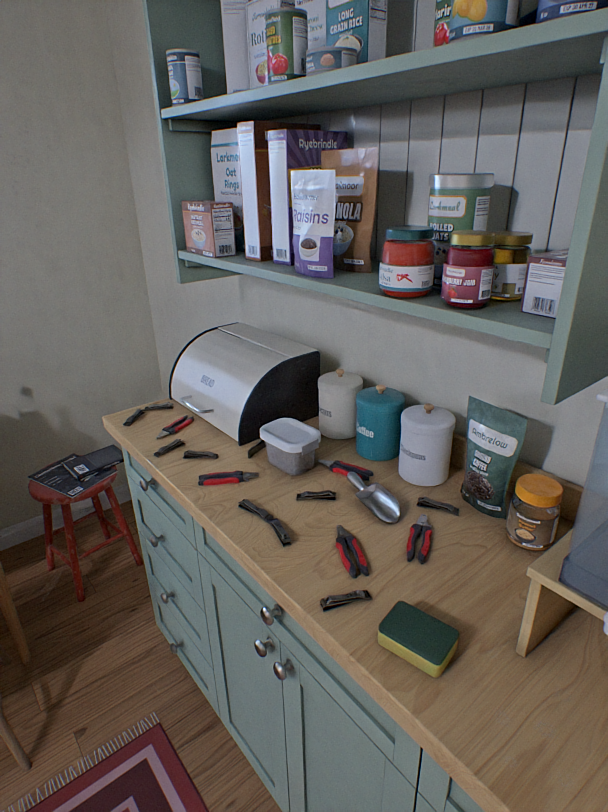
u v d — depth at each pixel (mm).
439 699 639
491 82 801
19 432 2180
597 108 524
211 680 1410
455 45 626
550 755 576
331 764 949
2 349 2039
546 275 685
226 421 1268
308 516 981
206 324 1969
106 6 1886
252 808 1337
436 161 985
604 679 660
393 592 802
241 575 1038
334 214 930
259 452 1207
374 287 898
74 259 2101
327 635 732
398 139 1039
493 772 561
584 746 584
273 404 1261
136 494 1487
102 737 1513
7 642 1828
